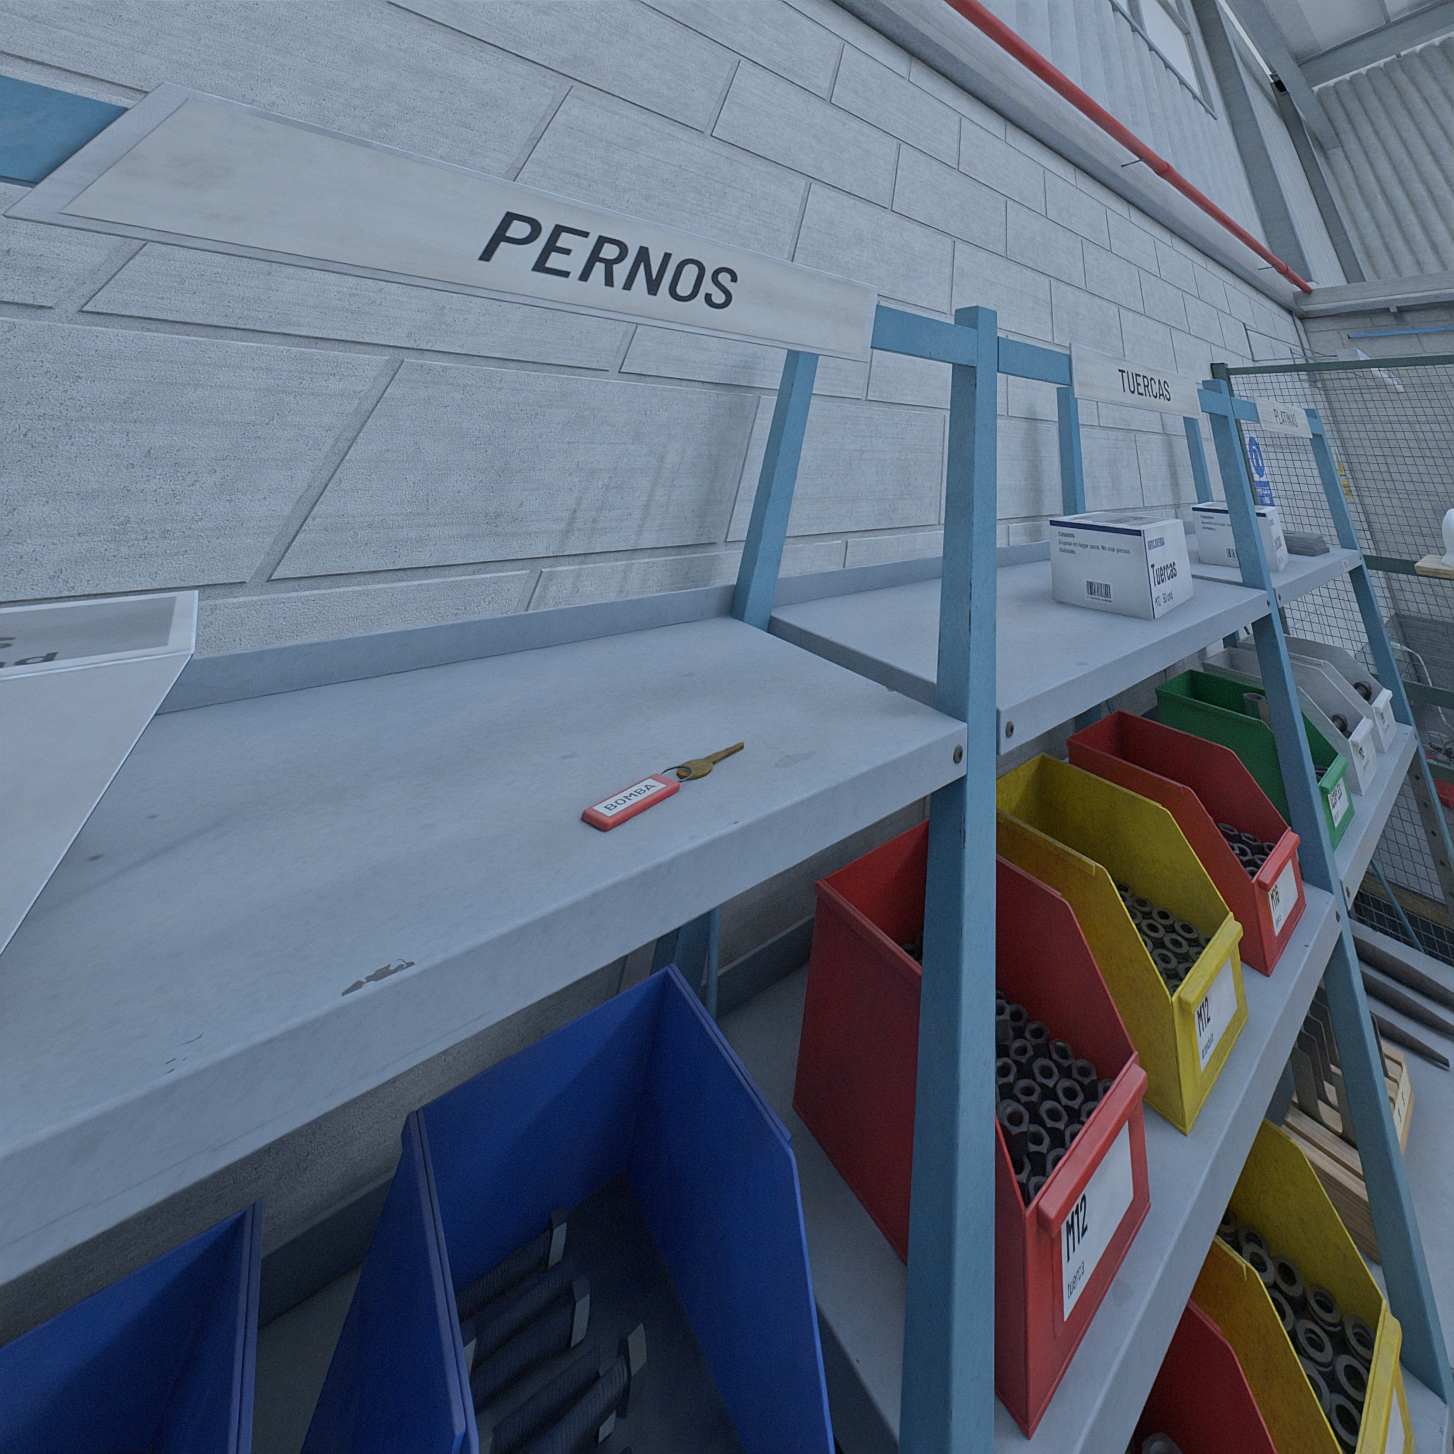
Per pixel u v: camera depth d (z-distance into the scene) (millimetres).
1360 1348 494
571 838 261
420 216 267
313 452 471
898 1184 366
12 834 180
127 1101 155
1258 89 7342
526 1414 263
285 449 461
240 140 233
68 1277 306
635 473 636
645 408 667
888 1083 394
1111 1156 371
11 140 196
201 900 219
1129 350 1673
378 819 268
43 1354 233
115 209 204
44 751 187
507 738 344
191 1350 250
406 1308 258
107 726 197
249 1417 215
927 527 908
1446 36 8351
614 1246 324
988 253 1316
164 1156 156
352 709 371
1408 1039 815
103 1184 149
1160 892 585
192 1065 163
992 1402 269
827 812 305
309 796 283
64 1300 304
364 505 481
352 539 470
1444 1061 790
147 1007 179
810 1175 388
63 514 382
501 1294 304
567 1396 270
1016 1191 330
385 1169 383
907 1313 280
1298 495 2362
